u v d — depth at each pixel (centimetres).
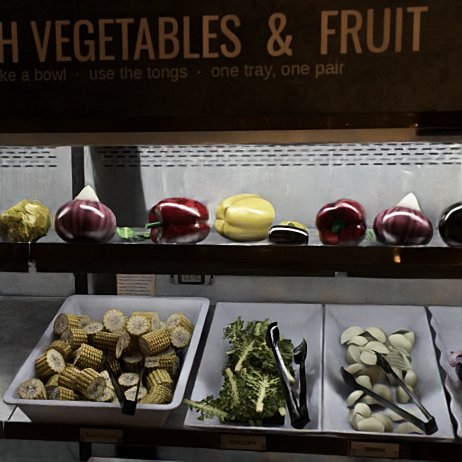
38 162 200.2
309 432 143.5
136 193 197.4
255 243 171.9
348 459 198.0
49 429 153.5
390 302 191.2
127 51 121.0
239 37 118.1
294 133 120.1
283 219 192.5
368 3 114.7
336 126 117.1
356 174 188.4
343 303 191.5
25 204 172.4
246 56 118.4
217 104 120.0
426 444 142.5
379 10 114.6
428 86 115.0
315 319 181.1
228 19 118.0
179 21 119.2
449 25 113.4
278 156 190.7
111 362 164.8
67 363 165.6
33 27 122.7
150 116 121.8
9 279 205.7
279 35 117.2
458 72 114.1
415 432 144.8
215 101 119.9
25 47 123.4
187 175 194.8
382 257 155.6
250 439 146.9
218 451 203.1
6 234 170.6
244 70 118.7
